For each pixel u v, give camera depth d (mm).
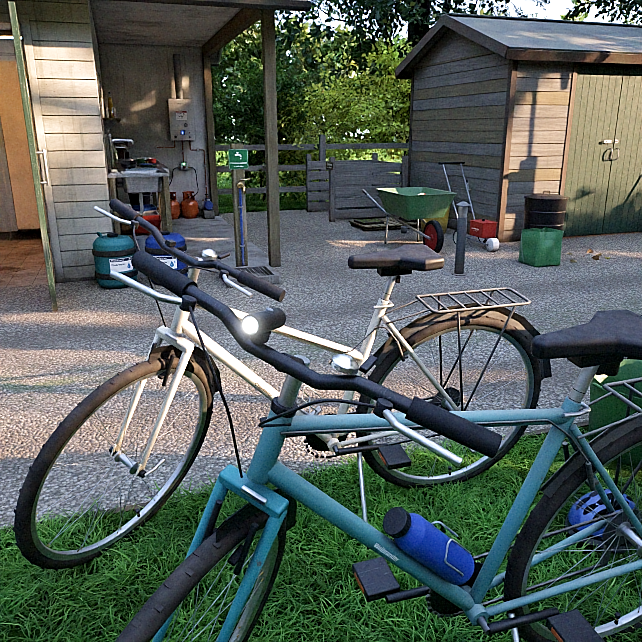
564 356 1063
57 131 4895
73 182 5039
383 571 1370
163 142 8811
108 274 4952
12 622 1619
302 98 9608
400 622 1590
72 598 1691
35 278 5391
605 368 1131
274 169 5542
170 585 845
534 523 1250
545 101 6681
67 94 4843
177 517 2061
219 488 992
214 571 1787
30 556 1575
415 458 2419
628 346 1066
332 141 10274
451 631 1578
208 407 1998
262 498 929
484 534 1955
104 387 1533
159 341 1716
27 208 7139
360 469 1973
